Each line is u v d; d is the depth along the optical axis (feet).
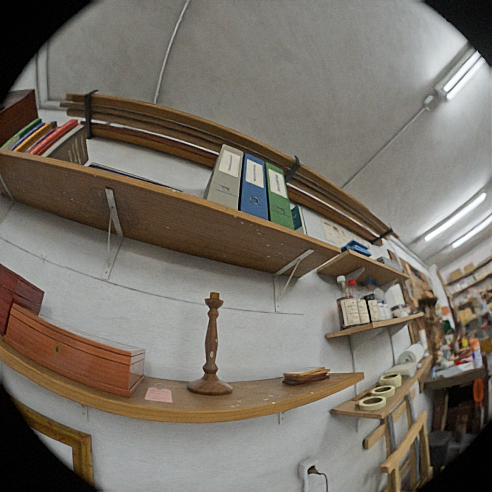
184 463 0.661
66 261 1.037
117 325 1.097
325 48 1.632
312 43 1.593
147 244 1.601
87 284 1.091
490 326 4.619
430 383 2.419
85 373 0.440
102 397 0.383
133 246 1.509
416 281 5.734
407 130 2.595
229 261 1.913
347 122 2.783
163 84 2.082
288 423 1.253
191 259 1.779
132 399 0.491
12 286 0.357
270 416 1.244
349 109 2.541
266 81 2.248
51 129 0.820
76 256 1.121
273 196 1.716
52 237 1.009
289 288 2.219
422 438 1.160
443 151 2.695
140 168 1.995
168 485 0.436
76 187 0.896
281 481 0.763
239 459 0.856
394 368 2.016
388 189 4.156
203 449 0.819
